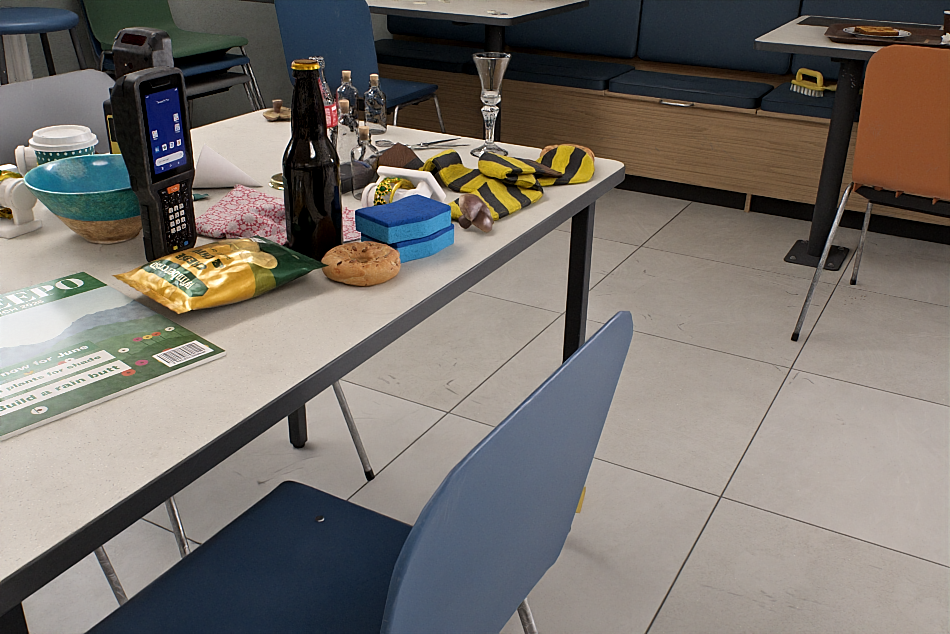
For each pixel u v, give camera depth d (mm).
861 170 2419
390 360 2475
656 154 3715
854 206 3417
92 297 994
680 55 3888
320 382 873
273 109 1757
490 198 1316
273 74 4504
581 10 4036
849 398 2334
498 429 635
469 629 789
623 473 2021
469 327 2665
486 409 2255
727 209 3672
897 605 1665
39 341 899
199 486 1952
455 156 1423
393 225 1084
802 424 2217
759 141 3499
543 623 1609
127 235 1149
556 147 1462
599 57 4130
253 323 955
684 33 3853
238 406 805
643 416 2238
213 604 1001
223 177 1342
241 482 1967
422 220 1104
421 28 4440
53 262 1094
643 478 2005
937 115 2233
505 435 651
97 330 923
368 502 1911
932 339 2646
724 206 3697
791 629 1606
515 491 730
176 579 1035
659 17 3882
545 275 3026
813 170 3441
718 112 3534
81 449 741
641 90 3633
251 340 920
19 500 680
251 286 975
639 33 3951
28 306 971
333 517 1140
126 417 786
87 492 690
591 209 1530
